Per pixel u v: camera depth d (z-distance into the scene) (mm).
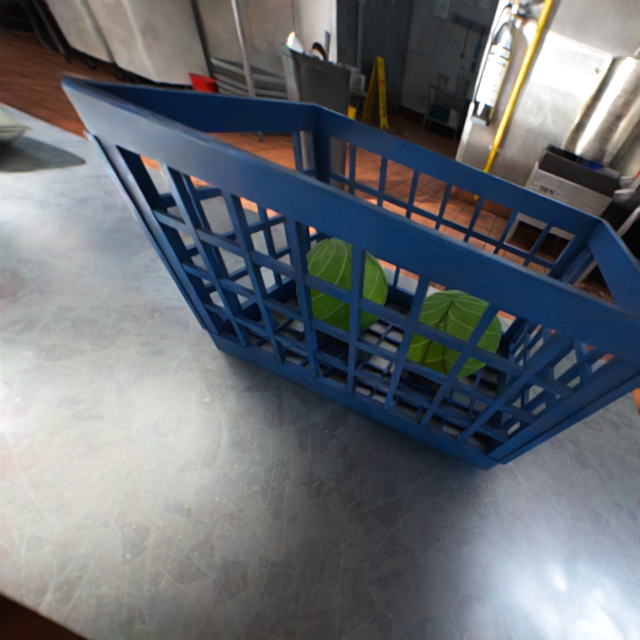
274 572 222
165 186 596
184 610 196
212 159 156
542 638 239
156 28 1713
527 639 236
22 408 252
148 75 1795
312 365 296
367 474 294
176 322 362
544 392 269
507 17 1465
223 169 158
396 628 219
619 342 150
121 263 408
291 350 372
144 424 270
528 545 289
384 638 213
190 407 293
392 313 200
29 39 2058
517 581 263
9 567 188
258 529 238
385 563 246
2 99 1253
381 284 348
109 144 176
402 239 151
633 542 322
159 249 237
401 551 255
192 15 1843
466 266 149
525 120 1727
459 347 199
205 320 308
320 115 340
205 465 260
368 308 203
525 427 243
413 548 259
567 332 157
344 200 147
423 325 200
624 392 174
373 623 217
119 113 156
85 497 223
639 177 1355
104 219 466
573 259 353
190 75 1776
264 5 1764
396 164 2469
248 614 203
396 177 2162
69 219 443
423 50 4674
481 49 4440
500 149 1871
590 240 322
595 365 566
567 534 308
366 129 333
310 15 1723
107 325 333
